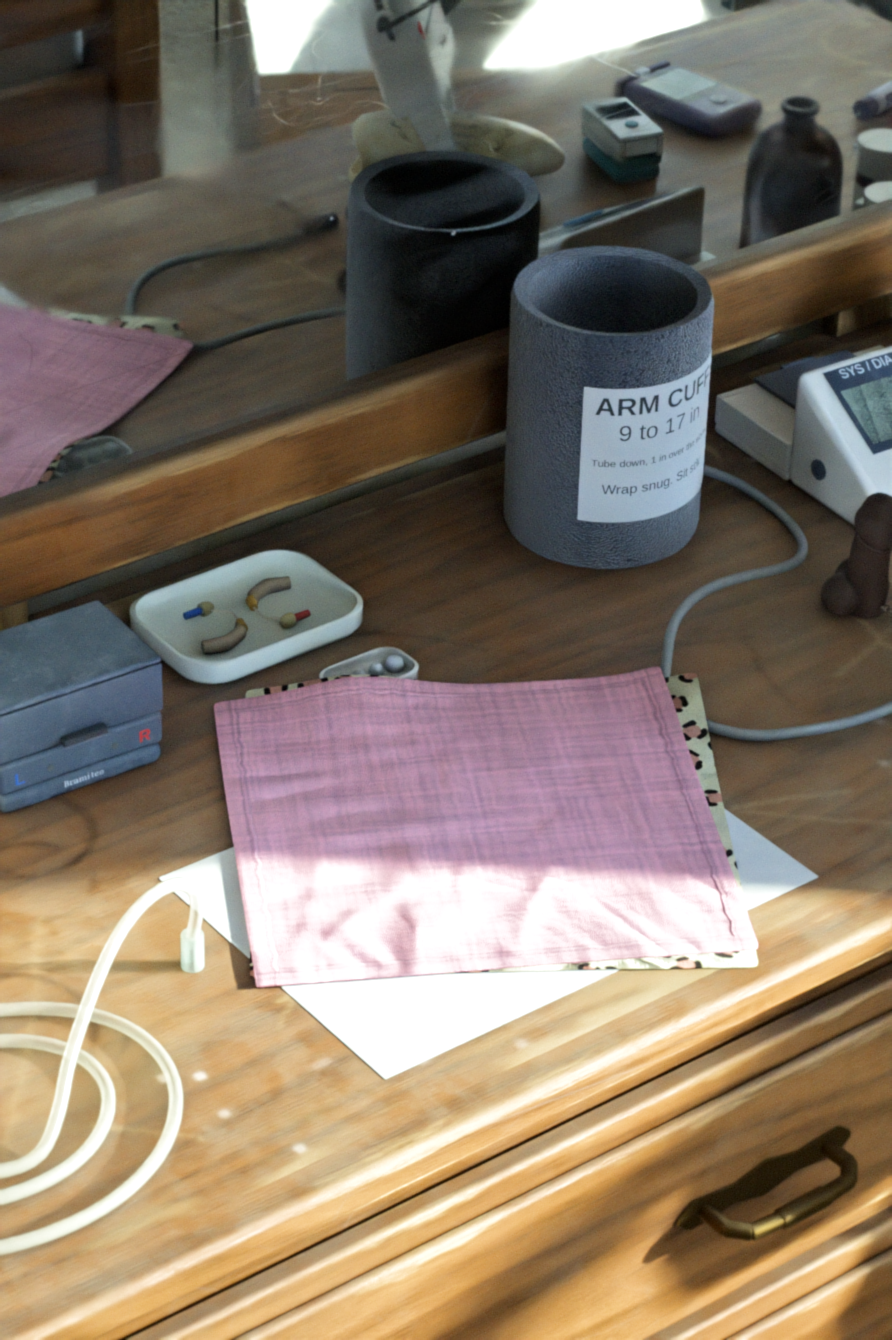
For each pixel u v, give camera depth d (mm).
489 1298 1542
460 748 1710
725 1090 1592
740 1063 1590
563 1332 1590
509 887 1615
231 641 1772
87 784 1677
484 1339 1554
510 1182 1522
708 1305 1683
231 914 1596
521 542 1877
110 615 1694
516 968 1566
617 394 1800
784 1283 1700
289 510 1913
